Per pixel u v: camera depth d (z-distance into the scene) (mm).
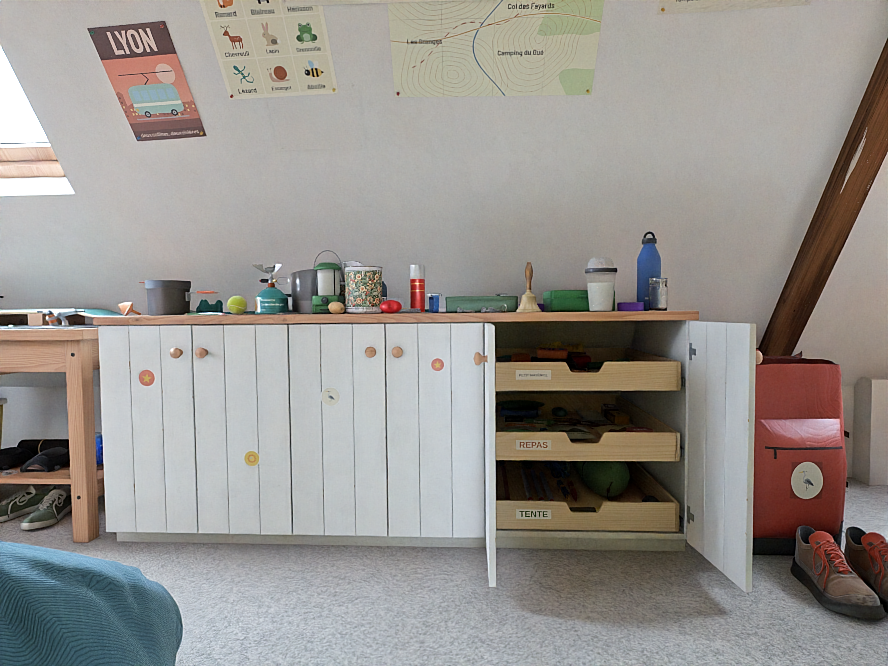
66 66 1795
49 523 2044
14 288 2387
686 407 1740
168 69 1784
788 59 1689
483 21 1659
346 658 1257
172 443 1831
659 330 1992
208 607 1479
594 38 1674
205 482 1830
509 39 1686
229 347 1803
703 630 1353
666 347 1918
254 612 1453
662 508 1766
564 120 1834
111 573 901
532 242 2132
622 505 1773
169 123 1895
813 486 1648
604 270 1719
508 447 1787
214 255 2234
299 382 1794
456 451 1772
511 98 1797
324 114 1856
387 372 1774
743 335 1419
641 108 1799
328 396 1789
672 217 2039
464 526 1782
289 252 2209
